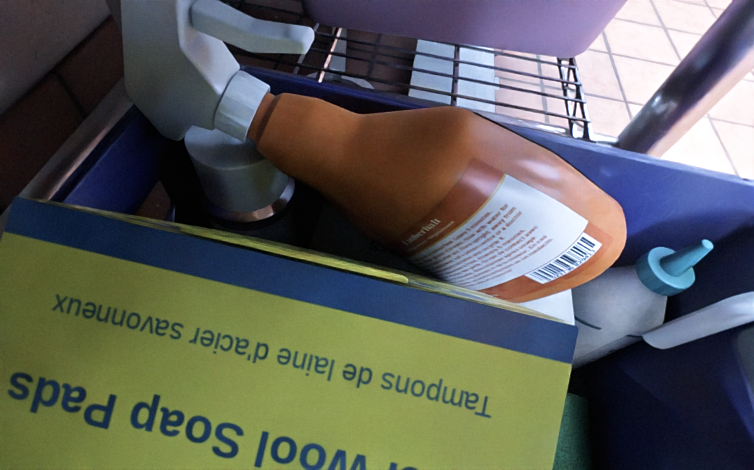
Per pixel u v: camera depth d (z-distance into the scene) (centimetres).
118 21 32.3
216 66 18.5
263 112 19.7
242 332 8.7
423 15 34.4
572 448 35.0
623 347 34.4
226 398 8.6
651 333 28.8
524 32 35.2
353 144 19.6
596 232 20.1
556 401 8.5
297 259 9.5
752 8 25.1
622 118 69.1
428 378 8.6
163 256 8.8
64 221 8.9
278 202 26.3
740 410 24.7
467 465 8.4
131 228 8.9
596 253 20.6
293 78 25.0
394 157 18.8
